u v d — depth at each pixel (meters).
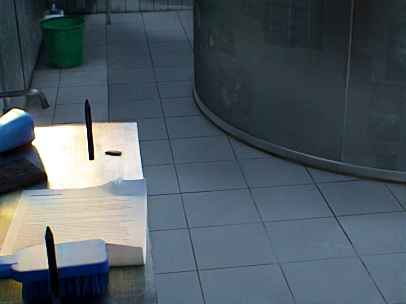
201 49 3.879
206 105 3.933
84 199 1.197
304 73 3.224
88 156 1.353
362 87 3.102
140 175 1.278
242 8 3.377
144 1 6.144
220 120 3.775
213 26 3.648
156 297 0.949
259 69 3.398
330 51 3.112
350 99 3.147
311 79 3.212
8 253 1.049
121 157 1.348
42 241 1.078
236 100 3.601
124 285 0.974
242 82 3.522
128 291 0.962
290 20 3.179
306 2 3.097
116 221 1.130
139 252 0.987
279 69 3.307
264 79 3.392
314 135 3.305
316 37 3.126
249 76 3.466
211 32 3.684
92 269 0.934
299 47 3.194
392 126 3.119
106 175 1.280
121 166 1.312
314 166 3.358
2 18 3.512
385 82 3.054
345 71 3.111
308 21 3.122
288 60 3.255
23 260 0.938
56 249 0.961
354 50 3.056
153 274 0.997
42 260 0.938
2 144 1.346
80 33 4.723
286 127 3.388
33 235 1.094
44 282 0.949
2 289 0.969
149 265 1.018
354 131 3.196
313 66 3.184
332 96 3.184
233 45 3.509
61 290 0.965
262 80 3.403
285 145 3.427
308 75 3.214
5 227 1.118
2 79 2.884
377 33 2.987
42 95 2.358
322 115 3.245
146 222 1.127
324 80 3.177
